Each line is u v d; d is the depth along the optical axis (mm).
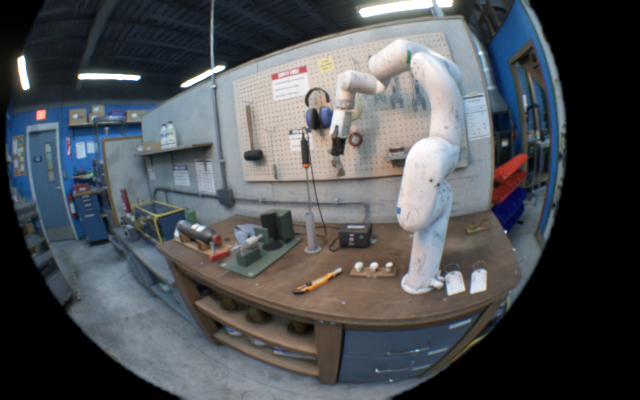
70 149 2393
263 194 1327
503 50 1472
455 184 774
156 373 303
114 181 1845
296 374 612
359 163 999
